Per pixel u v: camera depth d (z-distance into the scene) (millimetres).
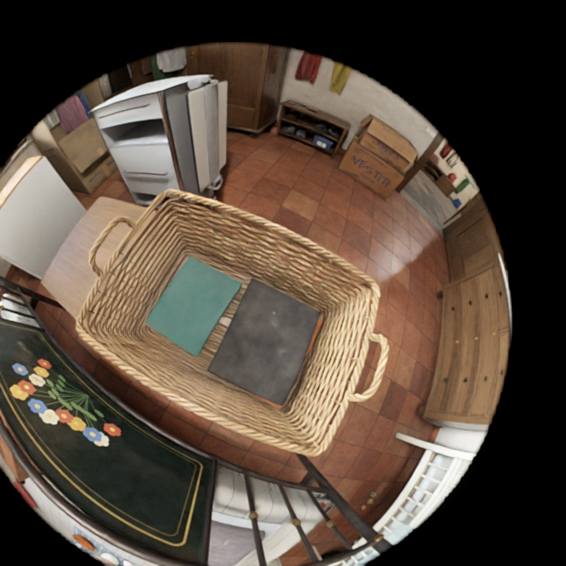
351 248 1148
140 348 409
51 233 817
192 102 361
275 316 469
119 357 283
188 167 770
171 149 571
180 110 435
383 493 774
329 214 1200
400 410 931
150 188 869
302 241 333
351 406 939
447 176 1347
